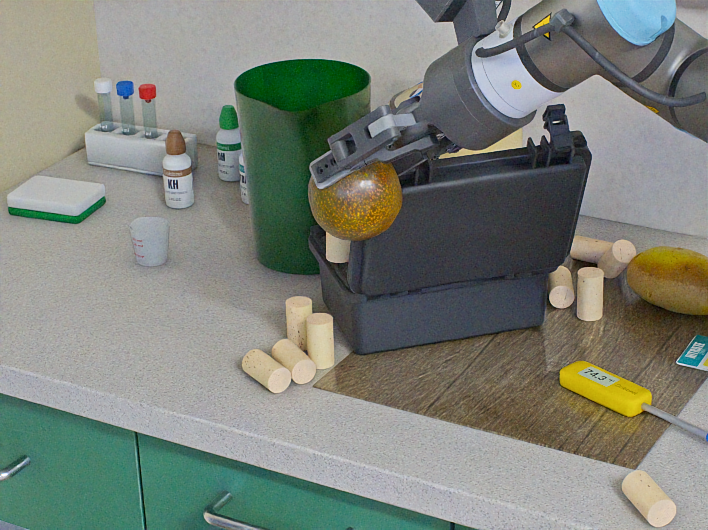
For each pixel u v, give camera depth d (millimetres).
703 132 1171
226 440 1483
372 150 1256
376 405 1501
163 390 1538
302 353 1543
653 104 1221
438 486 1384
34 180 1932
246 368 1544
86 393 1548
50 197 1886
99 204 1910
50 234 1853
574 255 1738
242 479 1527
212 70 2038
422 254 1488
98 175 2000
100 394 1540
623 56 1179
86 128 2123
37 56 2017
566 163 1461
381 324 1563
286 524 1521
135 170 2004
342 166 1269
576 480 1383
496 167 1451
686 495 1359
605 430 1447
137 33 2073
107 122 2043
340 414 1490
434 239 1478
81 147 2121
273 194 1933
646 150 1793
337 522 1489
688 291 1604
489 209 1470
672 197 1799
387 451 1432
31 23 1996
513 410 1482
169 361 1586
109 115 2146
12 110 1996
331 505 1485
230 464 1527
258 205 1906
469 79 1226
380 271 1489
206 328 1643
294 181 1965
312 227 1666
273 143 2034
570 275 1676
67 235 1850
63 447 1630
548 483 1381
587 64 1186
